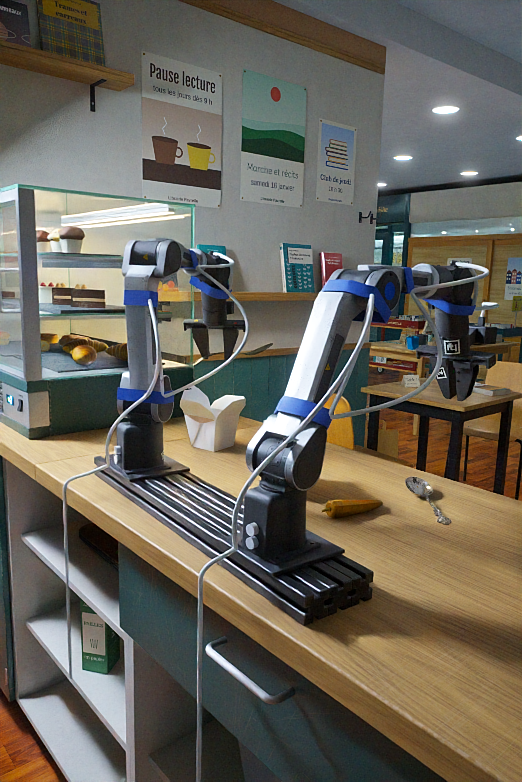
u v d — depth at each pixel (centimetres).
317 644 71.1
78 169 246.5
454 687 64.2
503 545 99.4
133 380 116.9
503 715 60.2
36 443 151.3
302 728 75.5
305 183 325.3
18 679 176.3
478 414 321.7
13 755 171.6
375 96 348.9
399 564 91.8
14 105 227.4
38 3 224.1
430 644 71.7
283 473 81.1
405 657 69.1
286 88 306.8
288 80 307.3
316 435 81.8
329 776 72.5
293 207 322.6
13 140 229.1
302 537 84.9
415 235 1072.7
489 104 453.9
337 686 67.0
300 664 71.5
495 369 410.5
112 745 160.7
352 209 351.4
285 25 300.7
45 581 176.8
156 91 262.3
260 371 324.2
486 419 406.3
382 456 314.5
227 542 86.9
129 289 112.5
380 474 134.2
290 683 76.5
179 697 124.3
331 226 342.8
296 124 314.5
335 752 71.3
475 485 411.6
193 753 122.0
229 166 292.7
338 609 78.8
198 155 280.5
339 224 346.6
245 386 319.2
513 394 338.1
